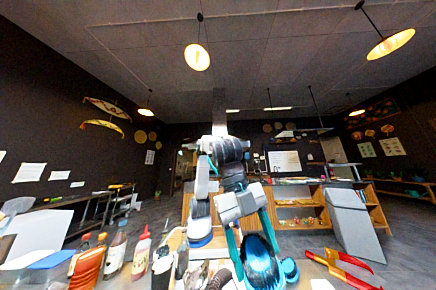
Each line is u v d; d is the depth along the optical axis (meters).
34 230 0.905
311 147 4.747
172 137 5.157
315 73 2.696
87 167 2.347
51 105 1.905
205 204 0.656
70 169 2.097
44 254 0.512
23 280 0.456
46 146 1.834
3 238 0.556
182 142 5.060
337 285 1.032
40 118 1.787
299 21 1.699
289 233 1.781
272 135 4.985
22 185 1.608
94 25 1.642
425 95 2.760
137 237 1.877
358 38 1.964
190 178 7.376
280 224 1.886
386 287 1.001
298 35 1.884
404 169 2.976
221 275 0.248
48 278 0.443
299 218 2.051
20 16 1.532
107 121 2.776
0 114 1.475
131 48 1.988
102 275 0.465
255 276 0.139
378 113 3.628
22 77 1.646
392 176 3.245
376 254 1.255
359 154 4.223
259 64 2.399
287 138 4.913
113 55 2.079
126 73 2.499
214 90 3.040
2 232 0.554
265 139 4.941
